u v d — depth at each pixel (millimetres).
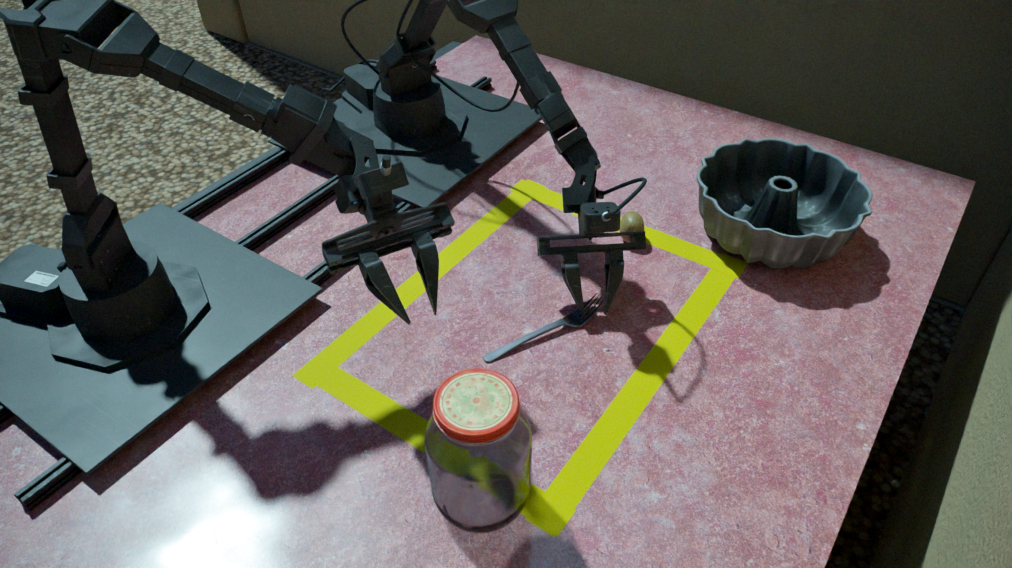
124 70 771
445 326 1067
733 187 1272
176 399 938
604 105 1532
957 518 912
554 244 1201
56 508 856
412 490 869
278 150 1377
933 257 1170
